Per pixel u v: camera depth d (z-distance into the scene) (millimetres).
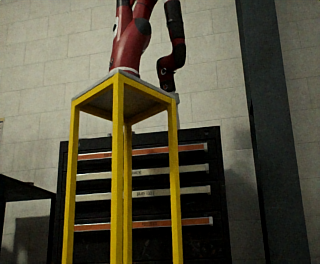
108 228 1588
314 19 2339
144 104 1454
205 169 1593
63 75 2645
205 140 1677
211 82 2360
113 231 1033
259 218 2025
